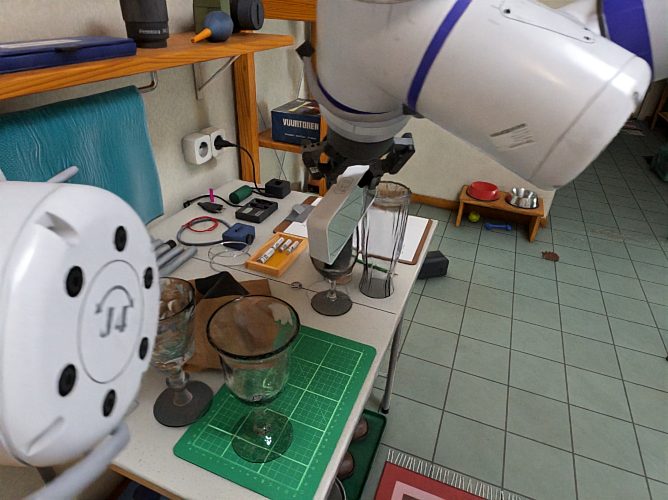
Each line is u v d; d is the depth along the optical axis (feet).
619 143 13.953
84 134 1.868
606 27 1.083
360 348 2.173
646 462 4.165
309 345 2.176
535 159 0.903
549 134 0.853
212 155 3.585
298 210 3.407
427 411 4.598
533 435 4.389
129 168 2.143
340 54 1.027
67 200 0.442
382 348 2.190
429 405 4.666
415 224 3.356
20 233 0.392
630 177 11.192
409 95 0.992
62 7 2.248
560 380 5.047
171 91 3.136
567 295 6.528
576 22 0.952
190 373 1.996
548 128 0.849
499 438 4.344
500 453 4.199
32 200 0.423
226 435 1.718
